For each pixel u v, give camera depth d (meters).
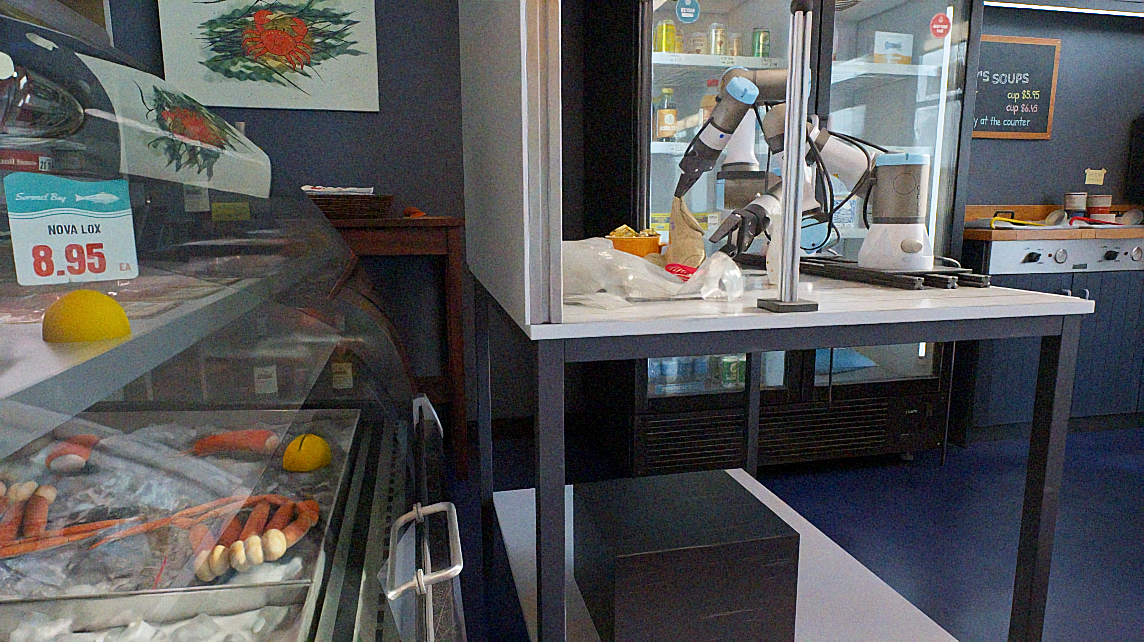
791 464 2.666
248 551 0.686
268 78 2.502
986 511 2.246
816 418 2.473
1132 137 3.461
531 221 0.785
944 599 1.743
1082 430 3.022
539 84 0.763
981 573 1.865
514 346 2.913
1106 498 2.341
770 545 1.166
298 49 2.509
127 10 2.399
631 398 2.325
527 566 1.475
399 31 2.610
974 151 3.273
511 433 2.971
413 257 2.758
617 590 1.114
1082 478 2.515
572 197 2.866
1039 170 3.375
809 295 1.064
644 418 2.318
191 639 0.609
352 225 2.274
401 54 2.625
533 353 0.852
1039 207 3.390
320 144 2.611
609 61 2.401
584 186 2.828
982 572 1.871
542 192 0.791
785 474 2.567
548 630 0.885
